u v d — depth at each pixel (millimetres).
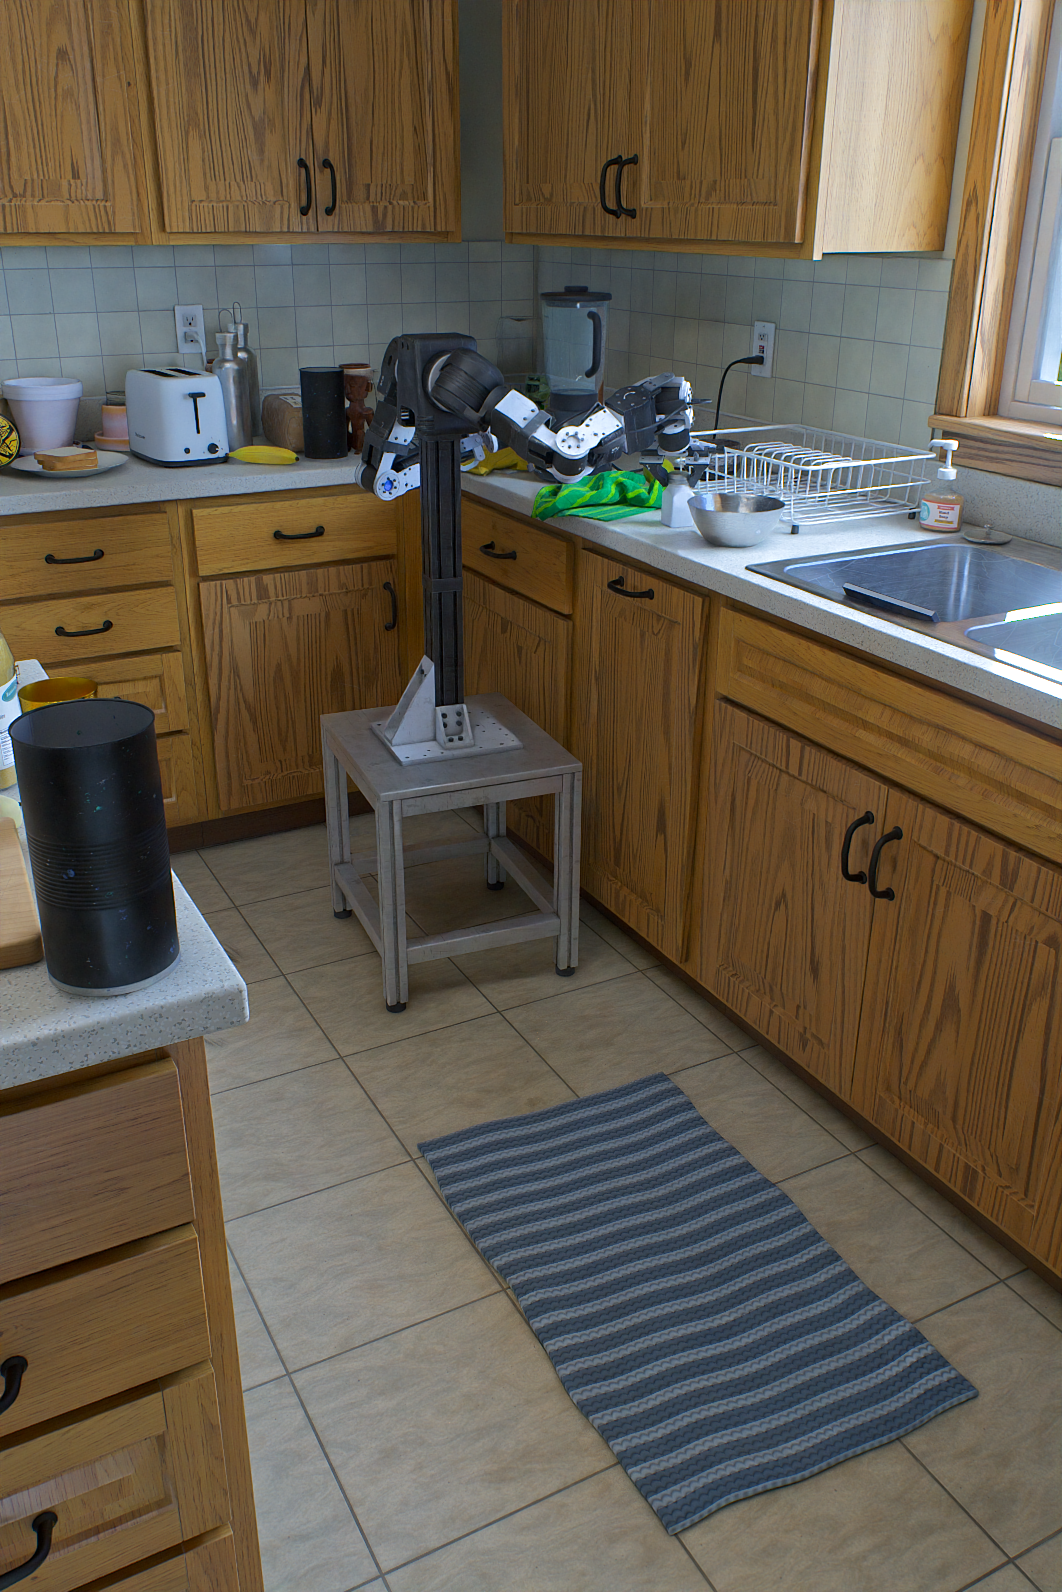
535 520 2772
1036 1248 1846
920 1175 2185
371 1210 2114
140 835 967
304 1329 1889
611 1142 2261
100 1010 979
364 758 2588
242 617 3041
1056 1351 1860
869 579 2284
